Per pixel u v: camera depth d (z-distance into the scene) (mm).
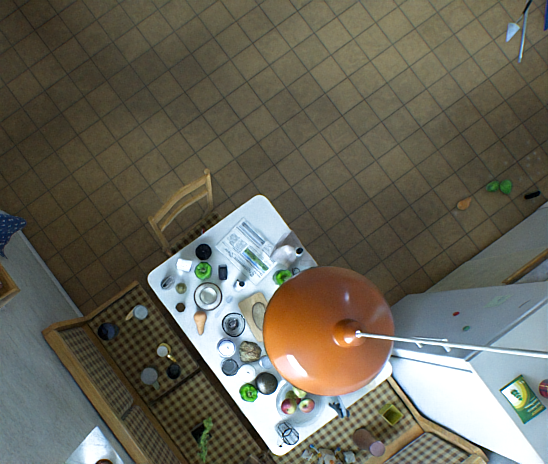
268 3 2796
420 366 1889
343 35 2790
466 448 1912
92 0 2795
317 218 2755
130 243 2750
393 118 2774
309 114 2775
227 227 1999
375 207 2757
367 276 2745
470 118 2775
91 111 2774
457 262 2748
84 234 2751
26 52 2785
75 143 2768
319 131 2772
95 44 2787
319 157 2767
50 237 2750
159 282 1991
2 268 1449
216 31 2790
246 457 2255
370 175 2763
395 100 2778
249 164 2765
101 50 2786
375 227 2754
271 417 1974
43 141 2768
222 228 1999
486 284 2104
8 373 1346
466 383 1608
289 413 1869
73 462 1700
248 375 1878
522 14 2741
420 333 1991
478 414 1690
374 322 1020
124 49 2786
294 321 1043
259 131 2771
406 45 2788
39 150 2767
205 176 1910
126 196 2758
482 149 2769
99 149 2767
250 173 2763
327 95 2778
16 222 1950
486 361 1493
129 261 2746
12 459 1066
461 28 2792
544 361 1493
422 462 2023
